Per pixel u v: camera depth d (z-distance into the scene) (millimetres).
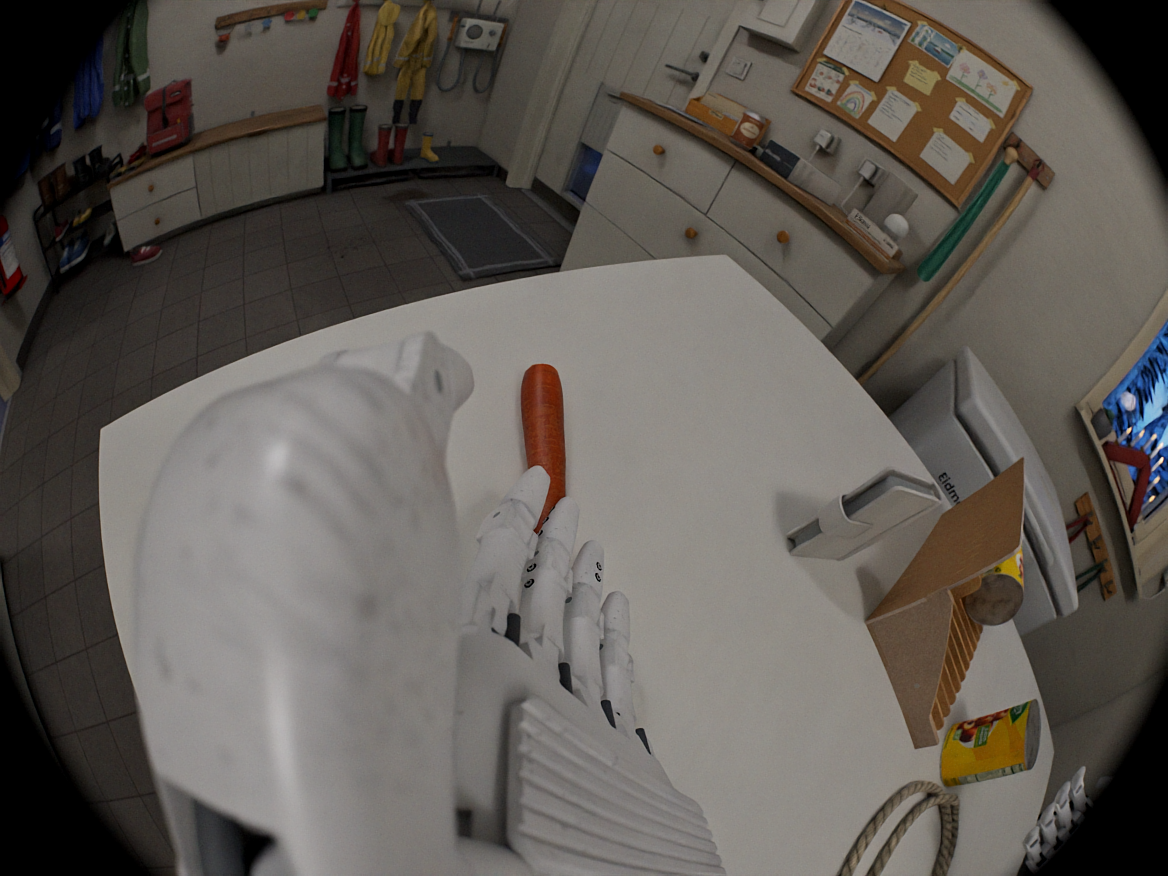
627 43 1289
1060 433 587
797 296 851
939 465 537
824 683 217
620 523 247
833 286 771
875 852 126
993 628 316
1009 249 588
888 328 996
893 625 234
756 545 271
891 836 133
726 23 865
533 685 60
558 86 1665
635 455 282
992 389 604
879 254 679
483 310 319
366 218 1551
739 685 204
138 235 871
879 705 215
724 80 1020
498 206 1920
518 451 253
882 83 640
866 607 269
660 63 1244
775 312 520
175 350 847
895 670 227
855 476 365
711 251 985
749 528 278
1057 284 490
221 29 558
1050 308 534
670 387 338
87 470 504
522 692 55
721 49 944
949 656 235
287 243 1297
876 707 213
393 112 1705
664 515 261
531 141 1944
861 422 437
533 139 1938
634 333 367
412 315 290
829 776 172
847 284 743
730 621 229
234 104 986
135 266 908
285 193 1406
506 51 1700
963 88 450
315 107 1306
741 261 930
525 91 1745
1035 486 403
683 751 171
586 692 87
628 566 231
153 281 923
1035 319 588
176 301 934
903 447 452
